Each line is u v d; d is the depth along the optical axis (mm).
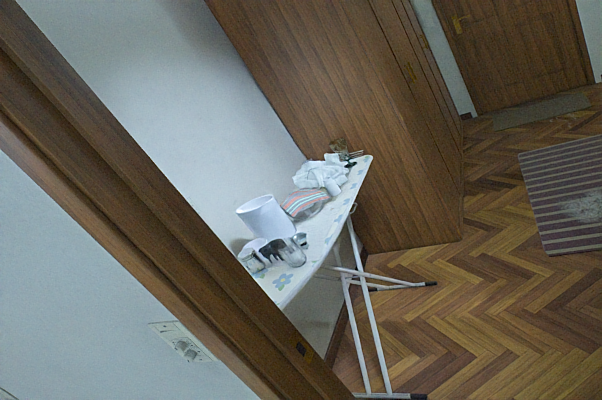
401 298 2233
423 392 1690
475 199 2786
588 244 2015
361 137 2197
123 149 601
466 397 1596
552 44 3528
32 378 1072
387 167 2269
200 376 796
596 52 3474
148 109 1511
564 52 3538
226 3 1947
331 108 2139
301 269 1318
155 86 1573
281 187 2106
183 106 1671
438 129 2826
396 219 2477
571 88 3698
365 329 2139
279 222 1514
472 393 1600
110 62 1428
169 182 656
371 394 1756
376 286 2187
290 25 1931
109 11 1490
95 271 658
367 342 2055
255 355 705
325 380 854
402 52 2560
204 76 1840
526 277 2002
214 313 656
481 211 2636
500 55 3688
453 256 2362
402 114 2092
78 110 543
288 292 1234
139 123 1458
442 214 2366
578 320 1688
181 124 1632
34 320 840
